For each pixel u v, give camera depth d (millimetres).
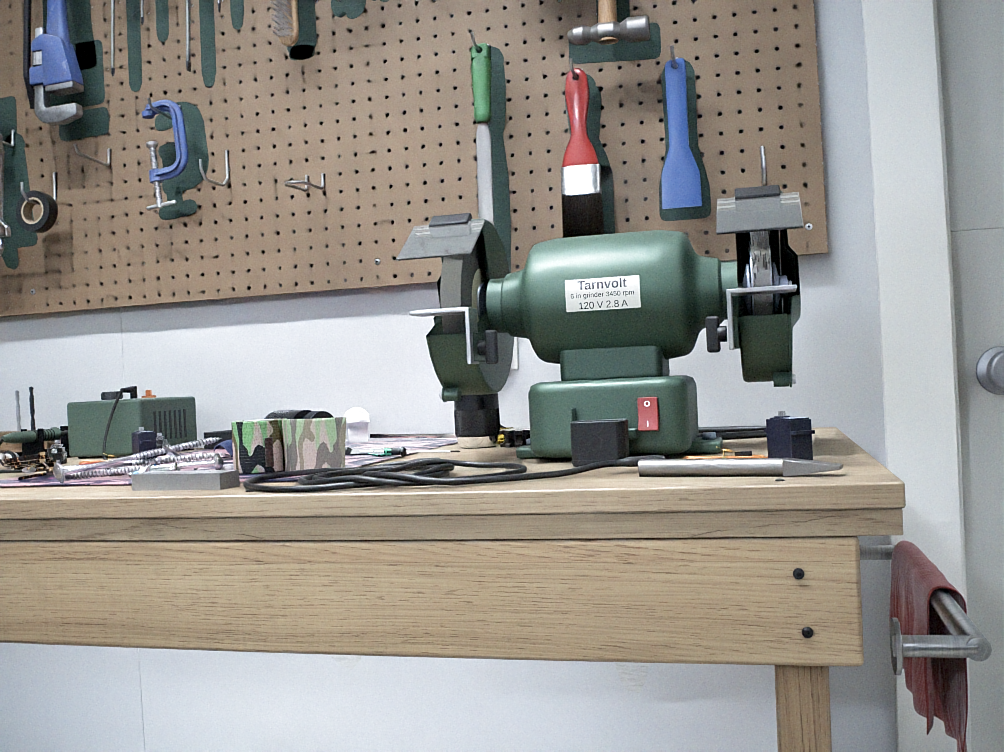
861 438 1254
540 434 915
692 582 680
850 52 1250
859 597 654
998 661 1304
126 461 955
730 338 836
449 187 1362
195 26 1458
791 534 663
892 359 1230
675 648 684
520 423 1367
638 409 886
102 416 1317
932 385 1219
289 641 758
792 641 664
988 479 1305
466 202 1356
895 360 1229
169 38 1470
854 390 1256
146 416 1315
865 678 1257
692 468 736
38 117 1455
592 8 1308
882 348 1234
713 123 1271
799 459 712
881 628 1251
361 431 1373
